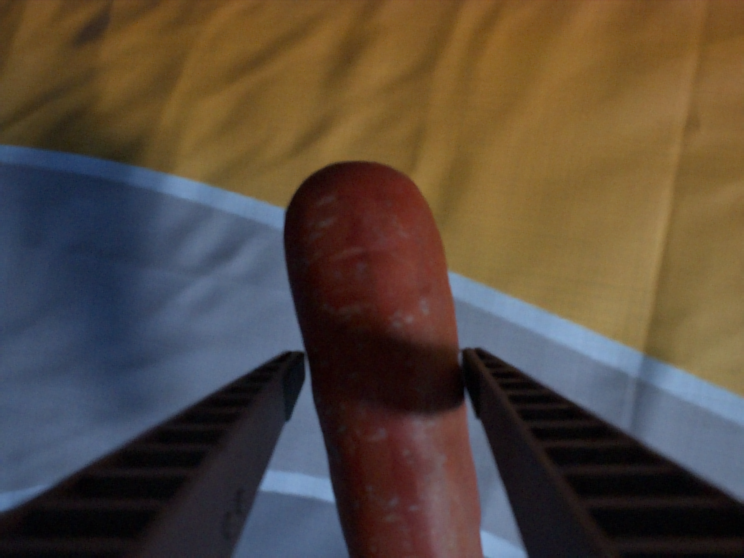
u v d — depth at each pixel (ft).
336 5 0.969
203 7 1.041
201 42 1.040
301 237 0.442
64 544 0.192
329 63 0.970
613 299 0.837
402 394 0.409
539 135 0.871
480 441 0.886
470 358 0.459
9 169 1.158
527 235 0.873
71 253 1.110
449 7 0.915
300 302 0.448
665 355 0.816
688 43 0.817
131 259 1.072
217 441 0.304
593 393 0.842
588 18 0.856
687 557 0.178
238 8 1.021
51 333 1.119
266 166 0.998
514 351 0.875
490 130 0.892
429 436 0.413
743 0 0.799
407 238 0.431
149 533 0.196
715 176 0.804
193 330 1.031
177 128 1.050
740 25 0.799
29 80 1.149
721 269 0.799
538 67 0.874
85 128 1.108
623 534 0.209
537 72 0.874
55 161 1.126
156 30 1.068
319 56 0.975
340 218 0.427
